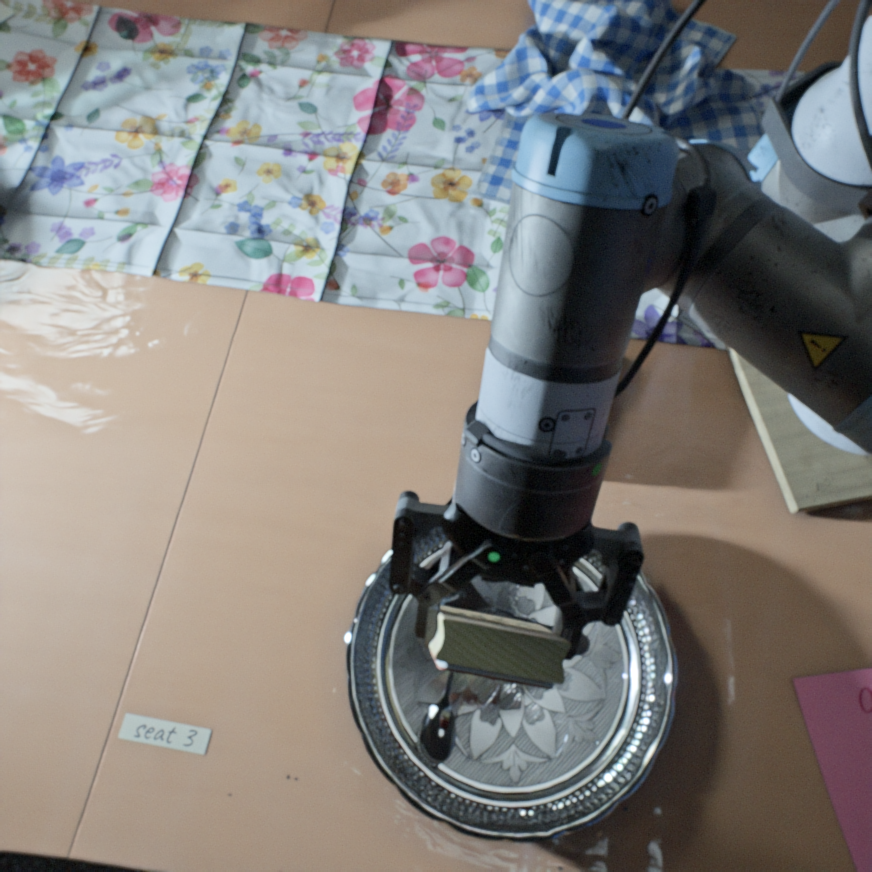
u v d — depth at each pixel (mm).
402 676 574
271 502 634
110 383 684
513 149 771
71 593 610
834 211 495
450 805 530
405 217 744
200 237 743
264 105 808
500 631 405
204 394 676
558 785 541
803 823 529
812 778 540
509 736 555
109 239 745
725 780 541
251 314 708
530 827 517
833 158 465
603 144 258
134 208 760
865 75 425
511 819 527
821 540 606
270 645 588
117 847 538
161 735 565
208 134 795
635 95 351
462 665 401
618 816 534
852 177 464
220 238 742
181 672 582
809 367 316
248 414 667
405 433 655
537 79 752
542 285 290
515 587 597
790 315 314
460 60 824
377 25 851
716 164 337
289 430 659
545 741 553
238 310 710
